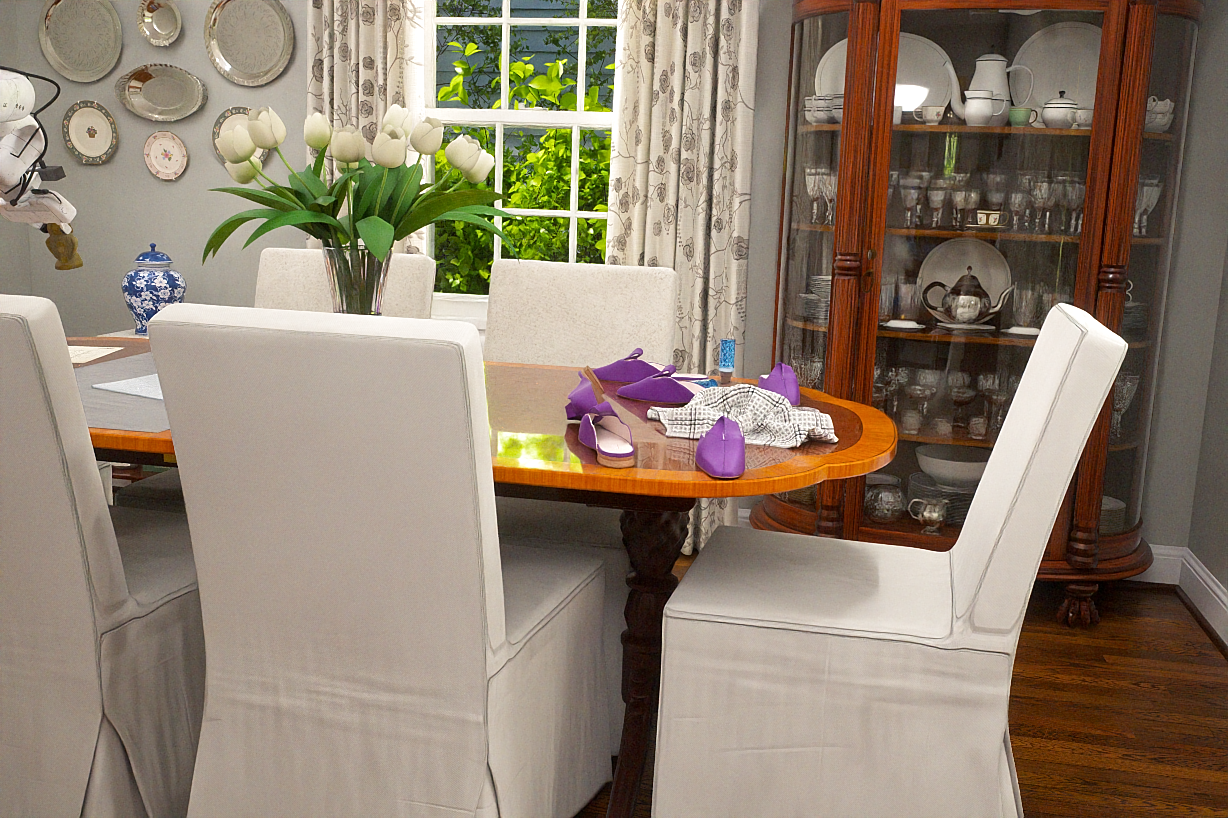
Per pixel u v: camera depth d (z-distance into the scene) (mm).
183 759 2046
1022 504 1842
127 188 4178
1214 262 3519
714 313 3682
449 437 1579
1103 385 1784
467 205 2154
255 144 2023
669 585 2198
